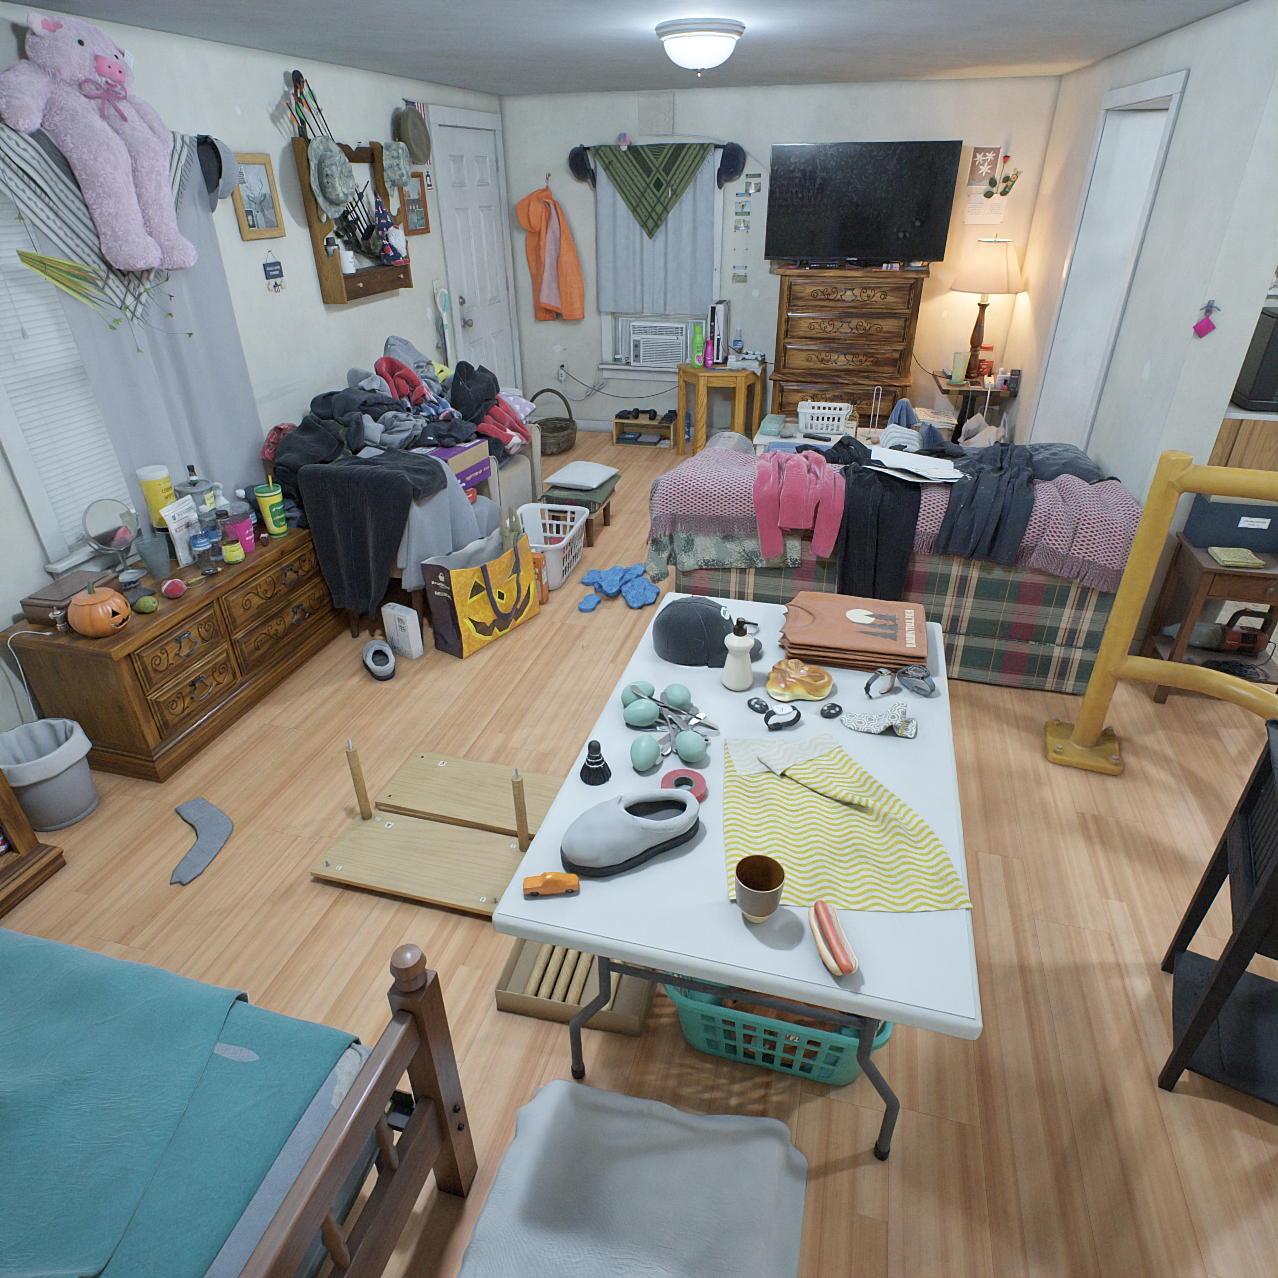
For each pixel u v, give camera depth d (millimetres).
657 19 2806
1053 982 2032
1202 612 3281
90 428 2889
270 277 3598
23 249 2590
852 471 3064
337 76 3869
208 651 2877
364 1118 1203
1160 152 3135
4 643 2583
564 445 5857
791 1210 1585
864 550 3047
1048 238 4602
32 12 2496
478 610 3398
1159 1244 1536
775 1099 1783
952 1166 1659
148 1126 1231
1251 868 1640
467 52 3515
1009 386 4957
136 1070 1309
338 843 2416
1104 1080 1813
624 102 5268
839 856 1411
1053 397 4464
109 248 2601
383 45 3301
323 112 3807
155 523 2974
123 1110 1253
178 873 2367
